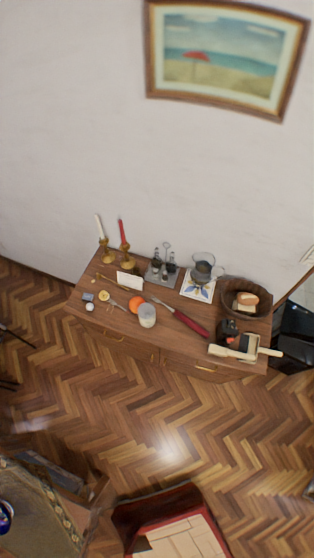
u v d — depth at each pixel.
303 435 1.253
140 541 0.656
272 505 0.935
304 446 1.197
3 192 1.062
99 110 0.546
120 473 1.146
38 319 1.785
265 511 0.912
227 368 0.921
